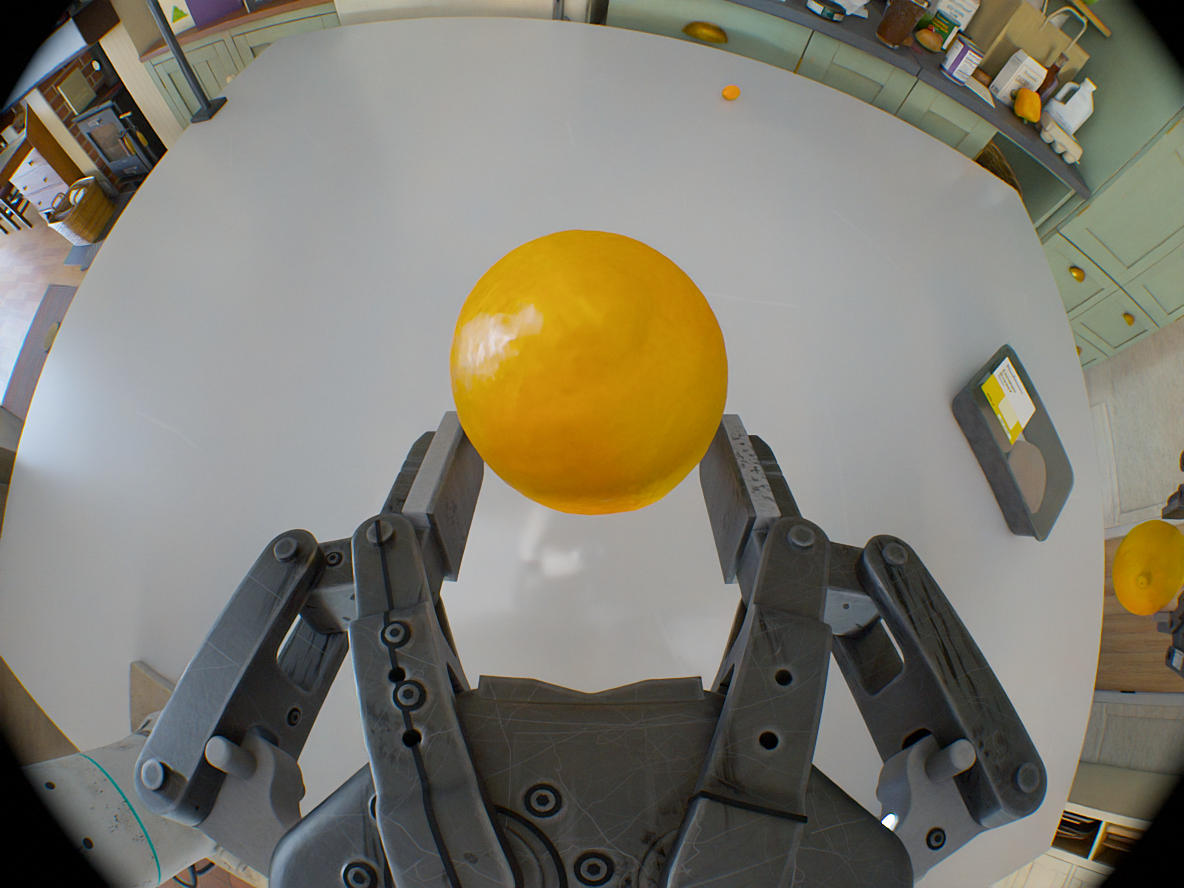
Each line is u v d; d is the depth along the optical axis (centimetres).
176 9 61.7
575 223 44.5
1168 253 59.1
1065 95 58.7
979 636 34.9
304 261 40.4
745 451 9.7
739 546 8.6
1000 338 47.9
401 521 7.6
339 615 7.2
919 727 5.1
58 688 20.3
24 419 95.5
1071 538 39.8
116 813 9.7
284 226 41.7
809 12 61.2
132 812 11.0
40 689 18.9
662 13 69.9
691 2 66.0
